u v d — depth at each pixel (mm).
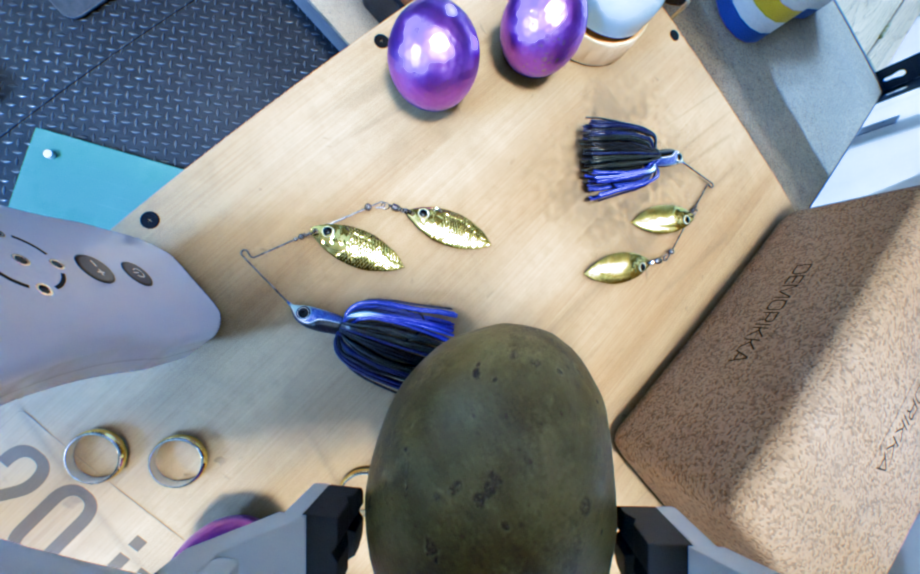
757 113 348
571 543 56
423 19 114
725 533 129
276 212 139
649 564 62
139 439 126
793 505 111
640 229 185
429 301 155
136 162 622
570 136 175
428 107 139
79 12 596
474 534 56
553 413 63
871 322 126
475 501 58
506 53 151
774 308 160
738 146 206
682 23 323
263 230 138
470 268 160
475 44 124
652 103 189
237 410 135
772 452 115
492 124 164
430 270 155
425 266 155
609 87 181
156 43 640
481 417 64
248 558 61
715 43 334
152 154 639
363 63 149
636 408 177
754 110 347
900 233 141
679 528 67
